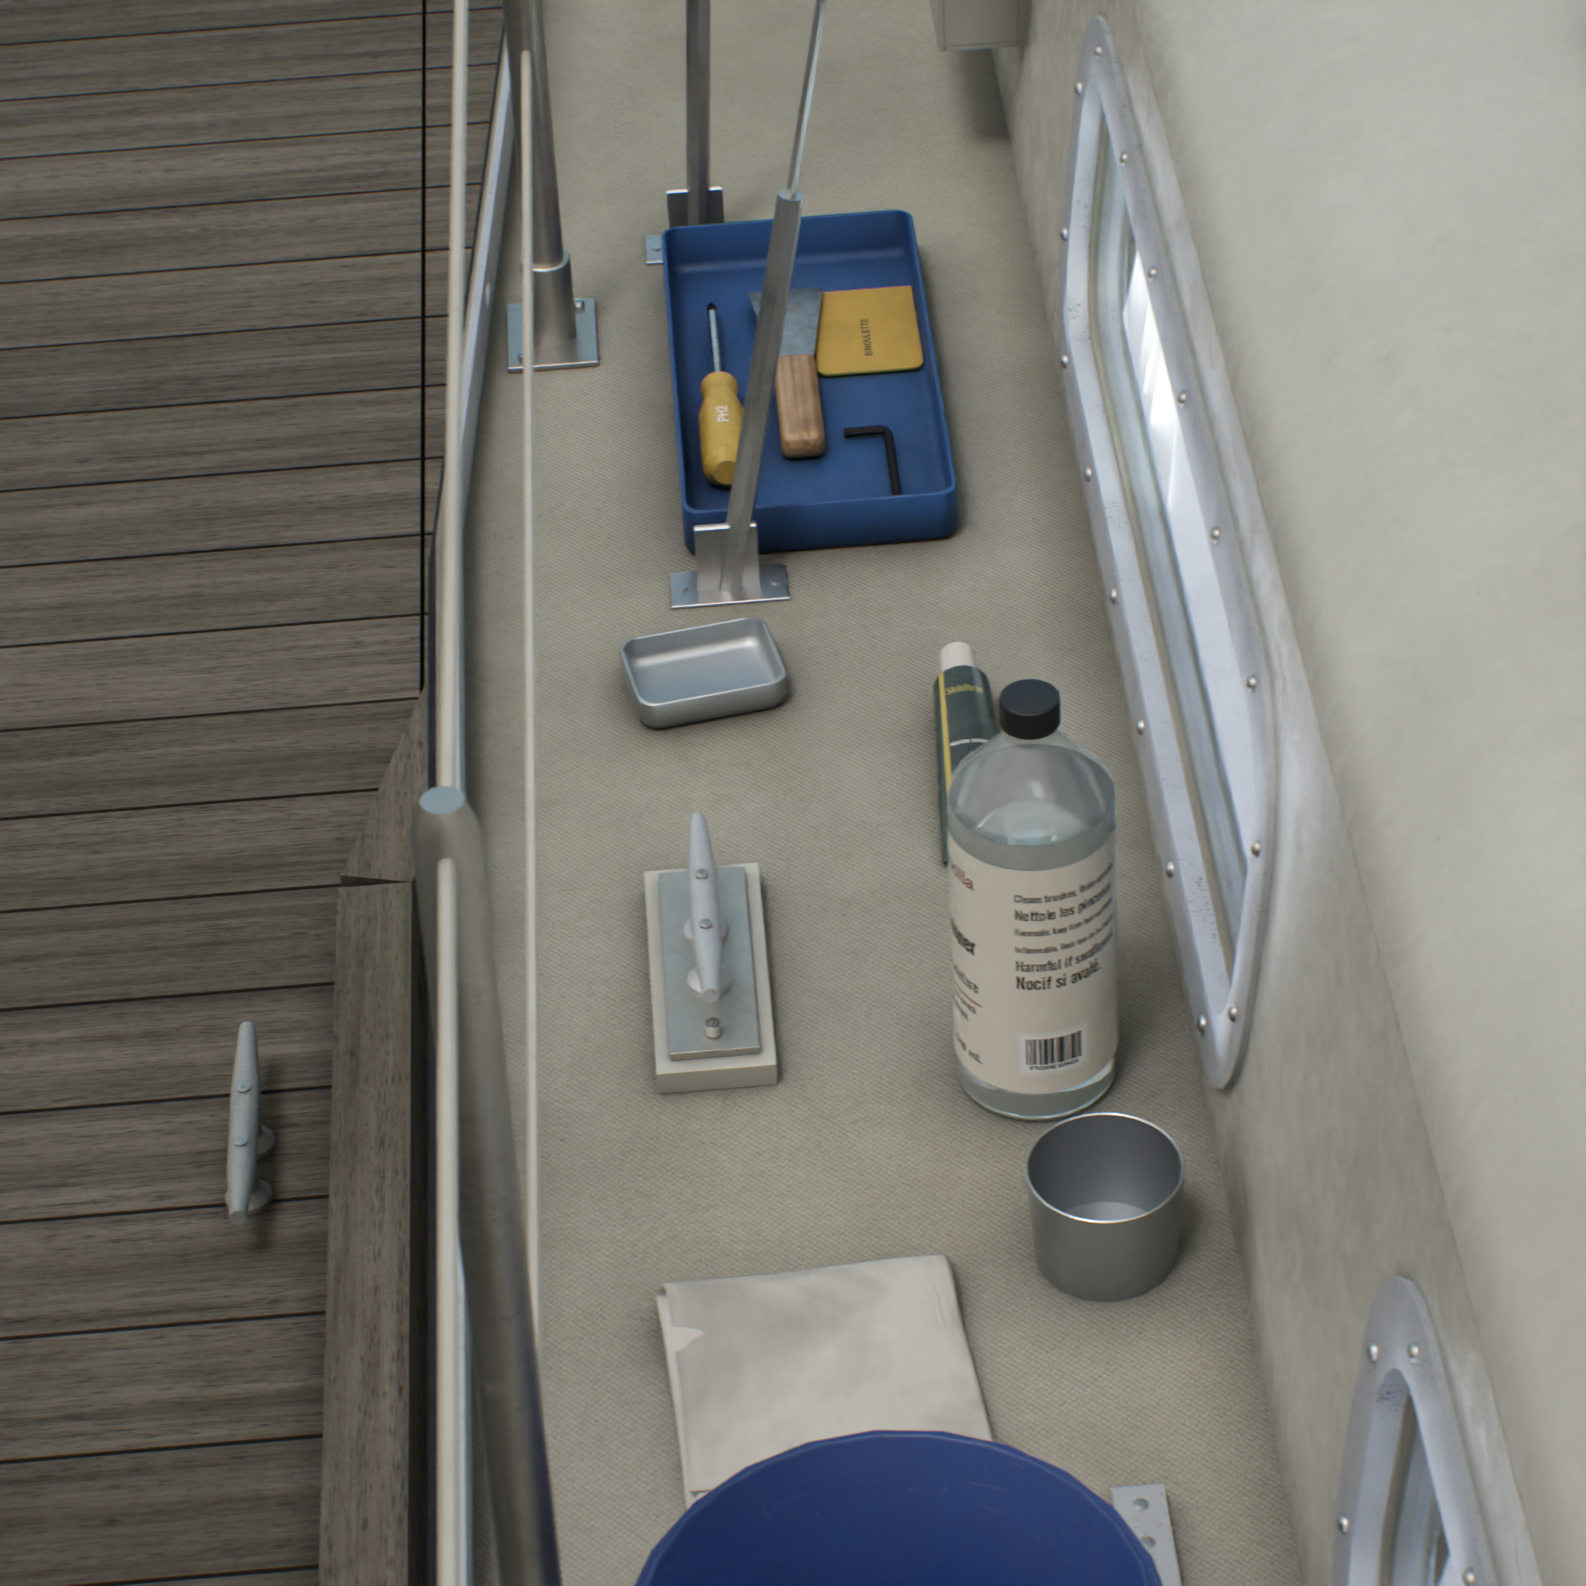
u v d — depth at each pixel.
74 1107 4.121
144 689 4.625
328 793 4.476
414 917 4.244
